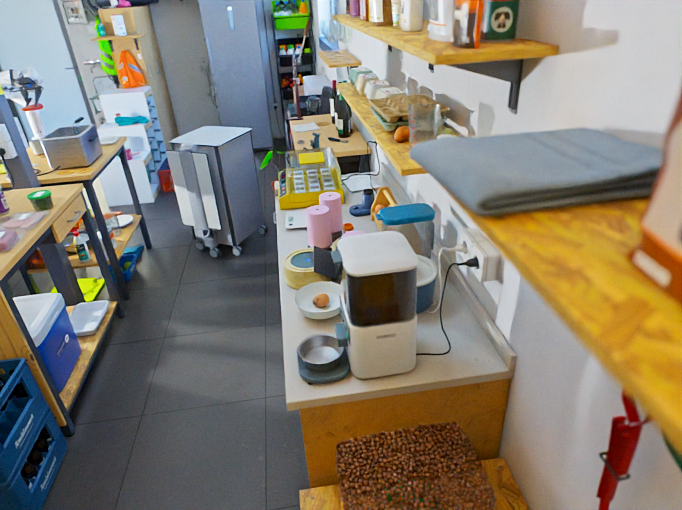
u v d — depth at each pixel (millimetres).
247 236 3790
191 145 3264
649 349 377
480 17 899
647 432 786
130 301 3237
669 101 665
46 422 2047
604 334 395
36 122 3224
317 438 1290
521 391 1238
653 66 685
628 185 602
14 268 1960
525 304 1160
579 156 683
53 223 2295
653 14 675
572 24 856
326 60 3082
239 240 3692
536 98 1003
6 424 1858
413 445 1156
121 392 2497
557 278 471
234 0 5167
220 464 2085
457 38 957
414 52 1000
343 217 2135
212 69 5415
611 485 828
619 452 787
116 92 4909
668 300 431
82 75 5860
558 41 904
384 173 2541
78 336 2701
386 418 1290
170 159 3357
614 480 822
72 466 2118
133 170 4590
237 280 3398
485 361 1291
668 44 655
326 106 3853
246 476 2026
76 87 6100
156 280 3457
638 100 721
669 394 337
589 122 841
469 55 885
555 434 1089
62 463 2134
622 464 782
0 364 1943
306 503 1307
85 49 5730
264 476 2022
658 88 681
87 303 2903
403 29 1307
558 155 692
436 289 1602
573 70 869
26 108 3005
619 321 409
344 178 2542
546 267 489
